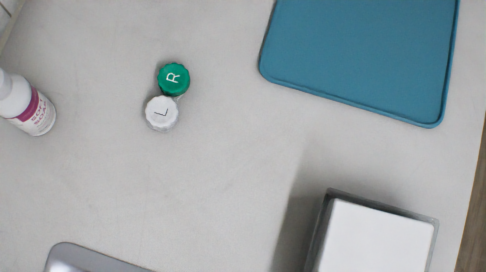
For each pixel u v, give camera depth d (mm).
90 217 493
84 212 494
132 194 500
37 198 494
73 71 525
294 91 531
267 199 505
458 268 1250
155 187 503
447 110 535
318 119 525
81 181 500
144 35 537
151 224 495
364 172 516
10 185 495
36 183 497
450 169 521
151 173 506
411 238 432
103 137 511
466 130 531
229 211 501
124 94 522
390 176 516
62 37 532
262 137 519
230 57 535
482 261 1256
